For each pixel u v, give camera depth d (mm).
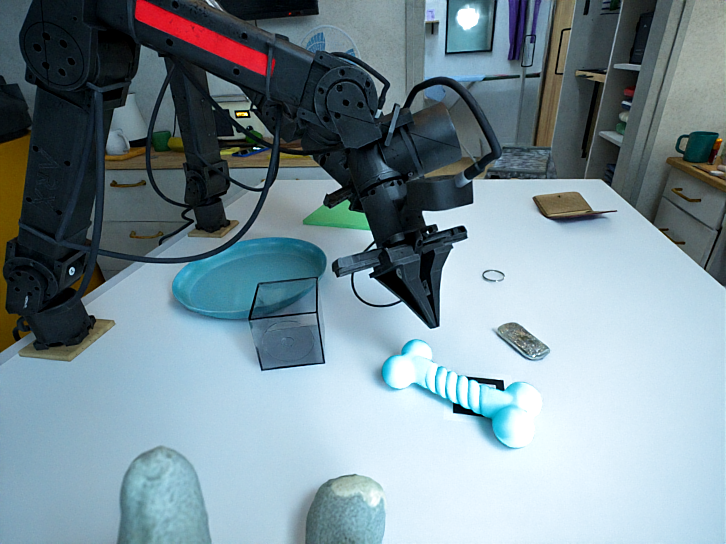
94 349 515
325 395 421
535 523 297
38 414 421
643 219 777
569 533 289
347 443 367
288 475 343
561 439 358
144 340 525
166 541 146
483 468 338
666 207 1506
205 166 749
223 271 673
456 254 692
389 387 426
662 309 519
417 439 367
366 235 787
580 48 2432
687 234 1374
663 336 472
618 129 1956
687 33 1344
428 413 392
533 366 441
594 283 583
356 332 514
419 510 310
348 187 582
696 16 1318
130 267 729
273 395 426
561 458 342
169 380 455
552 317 517
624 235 719
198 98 700
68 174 400
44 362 497
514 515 303
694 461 332
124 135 1495
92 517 320
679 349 451
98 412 419
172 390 441
